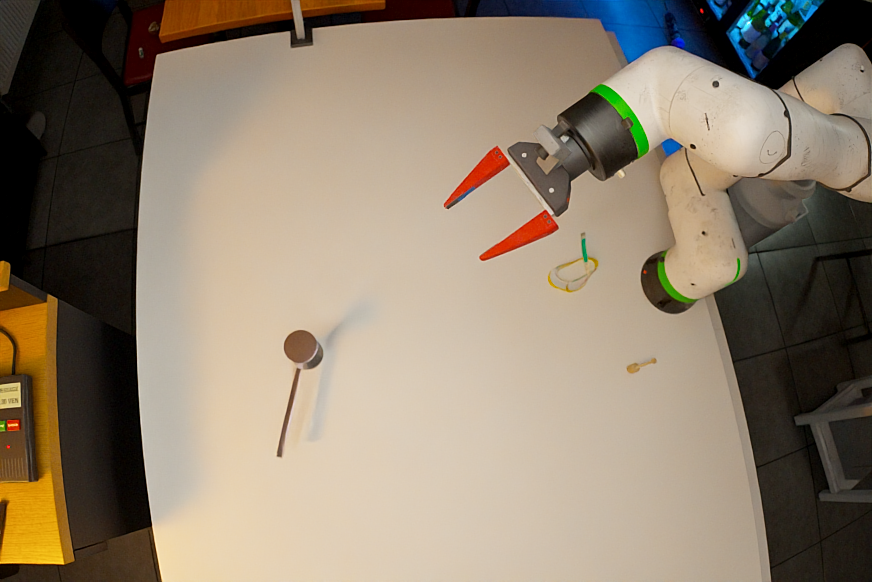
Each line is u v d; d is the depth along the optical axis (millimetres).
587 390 1031
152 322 970
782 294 2089
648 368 1060
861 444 1656
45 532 615
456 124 1185
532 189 597
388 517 917
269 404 953
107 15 1490
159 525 857
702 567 942
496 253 600
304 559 876
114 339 966
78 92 2003
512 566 913
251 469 913
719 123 438
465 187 622
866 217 2326
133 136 1809
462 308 1053
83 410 792
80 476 732
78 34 1227
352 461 941
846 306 2126
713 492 994
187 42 1584
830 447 1743
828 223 2259
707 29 2569
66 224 1814
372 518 913
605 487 976
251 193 1077
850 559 1749
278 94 1160
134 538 1515
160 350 956
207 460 907
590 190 1173
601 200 1169
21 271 1718
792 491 1822
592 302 1090
